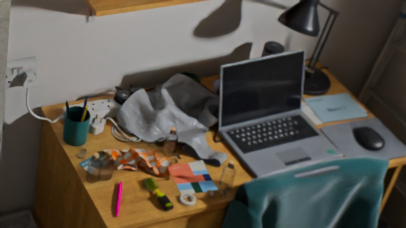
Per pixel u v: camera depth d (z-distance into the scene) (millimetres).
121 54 2788
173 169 2590
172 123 2730
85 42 2696
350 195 2605
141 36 2774
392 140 2802
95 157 2460
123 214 2420
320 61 3206
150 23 2755
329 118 2862
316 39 3120
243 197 2514
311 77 3006
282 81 2782
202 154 2637
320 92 2960
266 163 2631
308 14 2635
